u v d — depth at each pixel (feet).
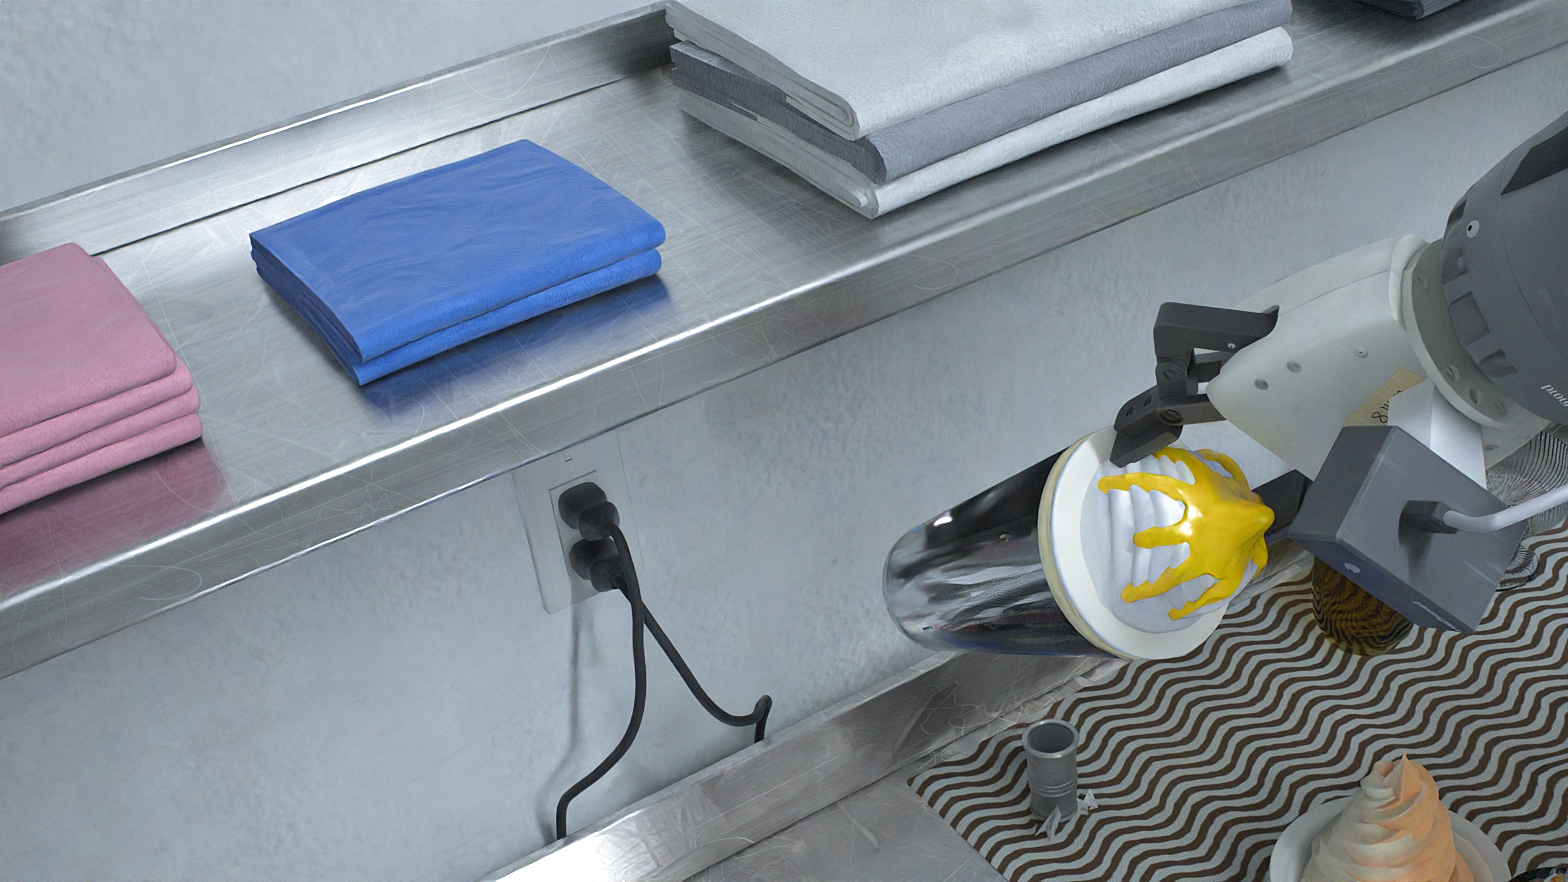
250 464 2.518
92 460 2.511
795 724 4.380
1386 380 2.249
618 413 2.684
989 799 4.464
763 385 4.071
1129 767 4.499
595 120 3.388
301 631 3.720
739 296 2.756
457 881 4.200
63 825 3.617
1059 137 3.034
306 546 2.508
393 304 2.688
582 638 4.100
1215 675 4.739
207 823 3.790
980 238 2.902
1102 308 4.512
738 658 4.365
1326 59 3.241
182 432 2.559
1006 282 4.316
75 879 3.681
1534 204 1.978
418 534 3.770
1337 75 3.184
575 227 2.823
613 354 2.656
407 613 3.834
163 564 2.408
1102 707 4.689
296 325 2.847
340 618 3.755
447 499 3.771
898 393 4.284
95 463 2.513
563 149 3.294
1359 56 3.236
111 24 3.051
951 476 4.481
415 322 2.654
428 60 3.365
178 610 3.558
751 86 3.123
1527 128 5.082
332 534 2.521
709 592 4.235
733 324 2.725
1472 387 2.184
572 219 2.846
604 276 2.790
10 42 2.979
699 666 4.312
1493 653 4.681
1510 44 3.370
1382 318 2.194
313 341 2.796
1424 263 2.221
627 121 3.366
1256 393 2.364
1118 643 2.613
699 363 2.722
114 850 3.701
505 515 3.861
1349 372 2.265
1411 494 2.092
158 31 3.095
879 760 4.536
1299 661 4.745
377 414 2.591
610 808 4.351
